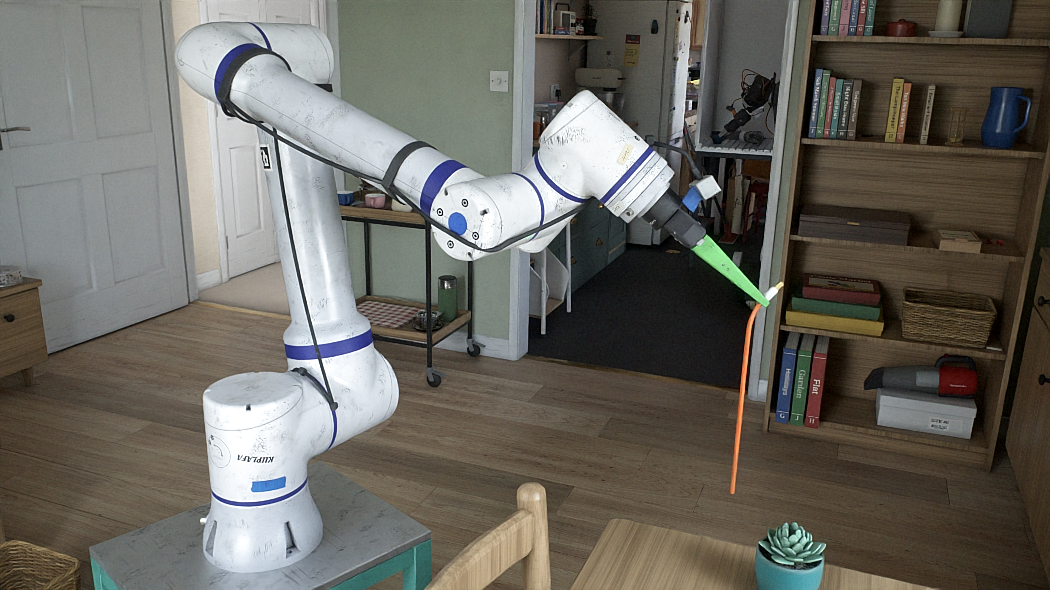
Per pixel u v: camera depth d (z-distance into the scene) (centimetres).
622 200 113.1
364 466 293.9
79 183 390.3
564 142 112.5
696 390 364.4
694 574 113.1
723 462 302.3
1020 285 280.4
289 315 449.1
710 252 114.6
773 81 464.2
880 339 303.4
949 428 305.9
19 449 300.3
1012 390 318.9
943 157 305.0
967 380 304.8
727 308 477.7
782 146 325.1
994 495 284.2
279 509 140.3
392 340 363.0
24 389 350.0
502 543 102.5
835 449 314.0
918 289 315.7
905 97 284.3
